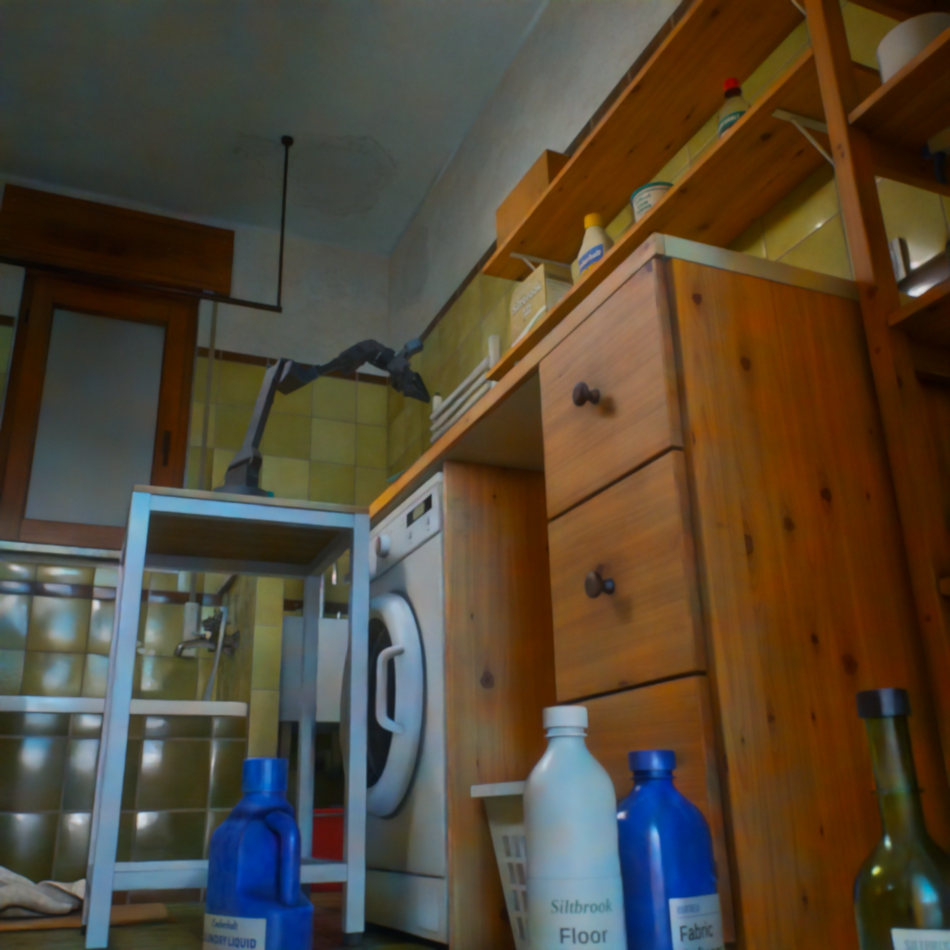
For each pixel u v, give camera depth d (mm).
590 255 2365
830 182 1792
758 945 937
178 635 3601
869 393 1259
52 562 3519
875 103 1300
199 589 3687
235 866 1149
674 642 1065
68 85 3468
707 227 1996
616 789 1139
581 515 1294
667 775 865
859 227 1291
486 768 1683
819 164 1808
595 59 2775
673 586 1079
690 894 810
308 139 3765
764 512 1121
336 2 3139
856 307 1305
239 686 3147
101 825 1631
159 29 3231
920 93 1281
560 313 2324
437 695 1735
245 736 2905
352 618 1911
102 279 3270
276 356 4145
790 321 1245
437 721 1720
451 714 1690
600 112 2691
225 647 3363
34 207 3874
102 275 3269
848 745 1058
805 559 1122
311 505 1957
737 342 1195
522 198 2613
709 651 1037
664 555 1103
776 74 1982
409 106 3602
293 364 2305
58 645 3429
